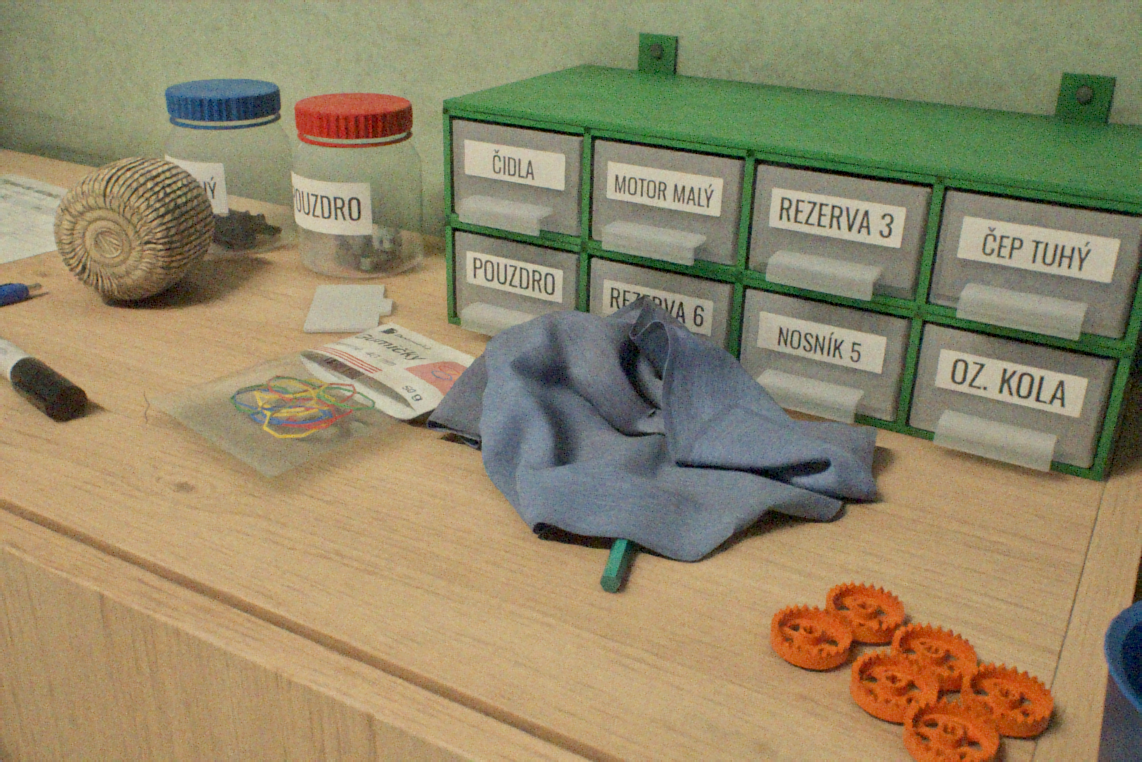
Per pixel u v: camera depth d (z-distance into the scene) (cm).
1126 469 48.6
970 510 45.2
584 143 54.2
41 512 43.5
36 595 41.8
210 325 61.5
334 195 66.4
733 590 39.7
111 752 43.2
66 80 94.0
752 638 37.2
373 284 68.2
